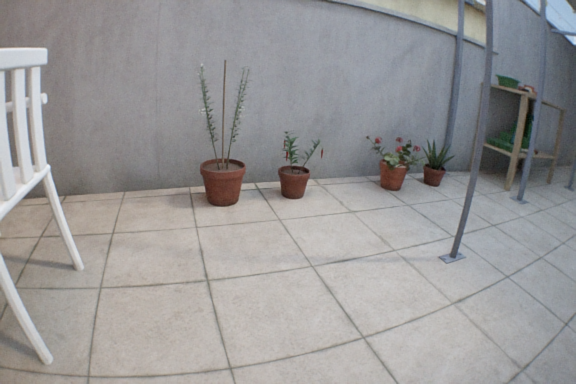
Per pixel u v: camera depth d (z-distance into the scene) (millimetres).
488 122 2540
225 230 1443
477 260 1271
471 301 1008
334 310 994
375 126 2144
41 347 596
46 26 1226
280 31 1706
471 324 894
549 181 2553
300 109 1928
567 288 990
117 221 1424
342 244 1390
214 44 1621
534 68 2564
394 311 986
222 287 1071
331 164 2141
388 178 2005
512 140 2544
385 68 2004
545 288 1021
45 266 1007
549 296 965
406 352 810
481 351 771
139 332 819
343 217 1639
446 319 931
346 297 1057
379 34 1897
